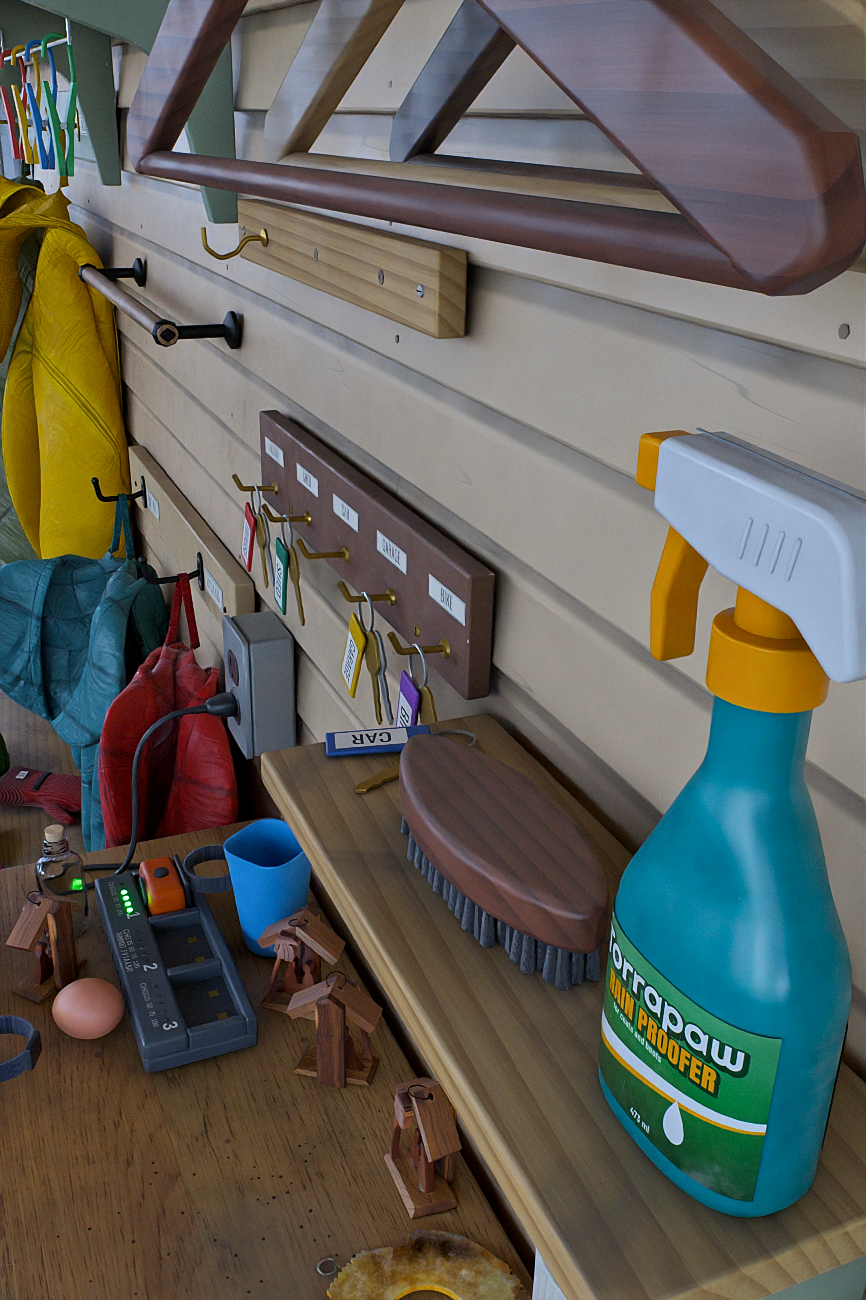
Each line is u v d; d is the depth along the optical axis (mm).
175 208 1264
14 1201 776
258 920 984
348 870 533
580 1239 360
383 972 483
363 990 972
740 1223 366
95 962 996
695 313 457
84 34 1400
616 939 383
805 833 337
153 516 1498
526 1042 437
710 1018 344
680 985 352
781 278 192
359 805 584
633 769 549
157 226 1346
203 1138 828
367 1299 712
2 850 1850
